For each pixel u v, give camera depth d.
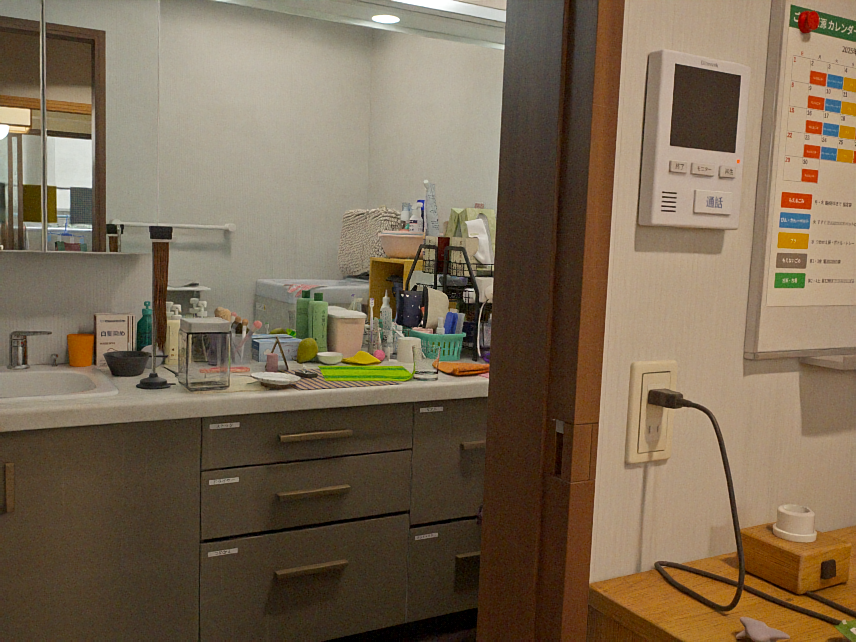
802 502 1.139
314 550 2.233
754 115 1.011
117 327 2.369
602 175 0.843
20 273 2.309
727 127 0.955
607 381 0.943
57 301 2.362
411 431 2.338
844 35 1.055
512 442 0.947
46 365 2.320
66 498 1.912
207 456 2.062
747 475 1.077
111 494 1.959
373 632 2.409
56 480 1.897
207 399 2.015
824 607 0.907
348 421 2.240
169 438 2.011
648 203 0.921
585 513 0.882
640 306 0.955
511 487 0.951
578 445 0.866
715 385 1.029
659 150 0.910
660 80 0.903
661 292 0.968
